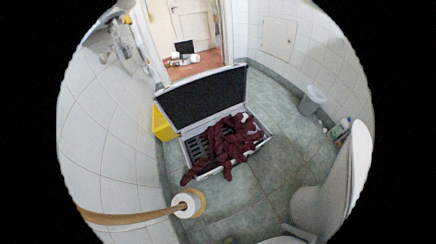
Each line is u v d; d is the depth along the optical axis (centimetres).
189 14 110.5
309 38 35.4
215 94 48.1
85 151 11.4
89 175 10.2
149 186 32.4
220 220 36.0
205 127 58.1
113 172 18.8
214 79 42.0
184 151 48.1
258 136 40.0
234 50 102.6
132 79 46.8
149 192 30.3
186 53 146.5
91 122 15.5
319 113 57.3
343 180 8.0
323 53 32.5
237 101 58.4
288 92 79.6
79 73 8.7
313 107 52.1
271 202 37.3
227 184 45.7
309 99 51.6
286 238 18.7
